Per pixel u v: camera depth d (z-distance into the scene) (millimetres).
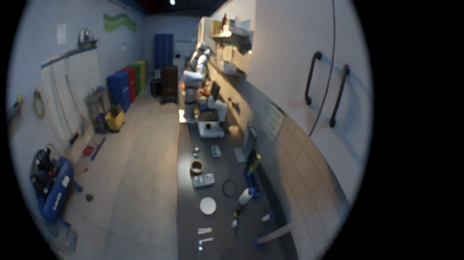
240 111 1072
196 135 1014
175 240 779
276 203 394
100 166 1343
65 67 945
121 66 3161
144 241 691
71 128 1160
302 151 327
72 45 1014
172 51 5048
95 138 1797
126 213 917
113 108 2063
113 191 1100
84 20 1140
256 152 749
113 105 2192
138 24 3991
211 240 338
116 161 1535
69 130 1100
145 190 1269
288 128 456
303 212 184
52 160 522
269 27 302
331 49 72
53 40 528
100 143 1679
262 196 510
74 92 1254
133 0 2987
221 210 480
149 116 2755
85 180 1013
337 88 70
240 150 864
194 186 602
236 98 1169
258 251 221
